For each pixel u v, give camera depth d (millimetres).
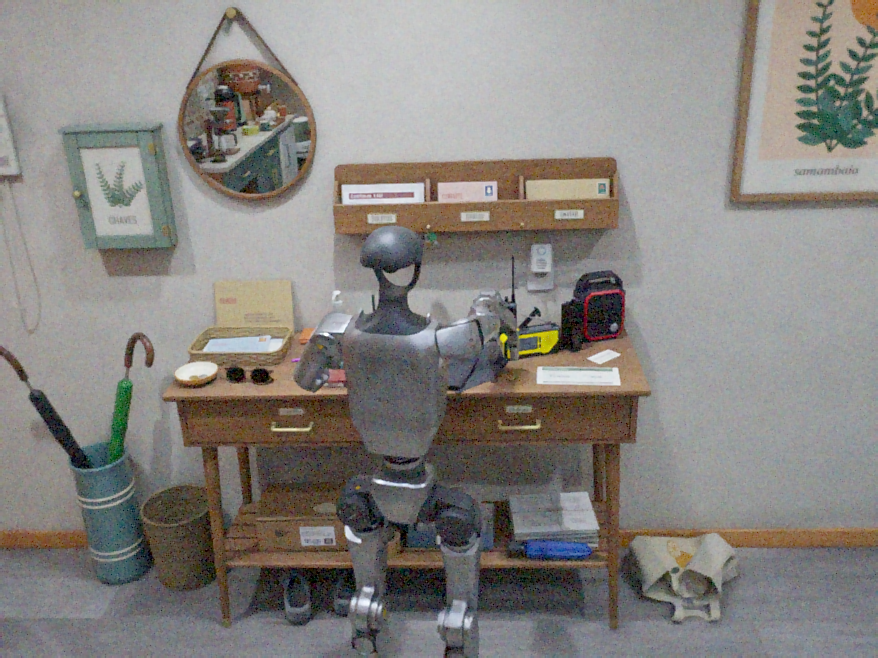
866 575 2610
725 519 2729
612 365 2232
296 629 2485
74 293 2521
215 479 2312
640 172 2304
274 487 2570
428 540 2453
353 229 2323
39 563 2814
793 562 2680
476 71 2219
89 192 2327
